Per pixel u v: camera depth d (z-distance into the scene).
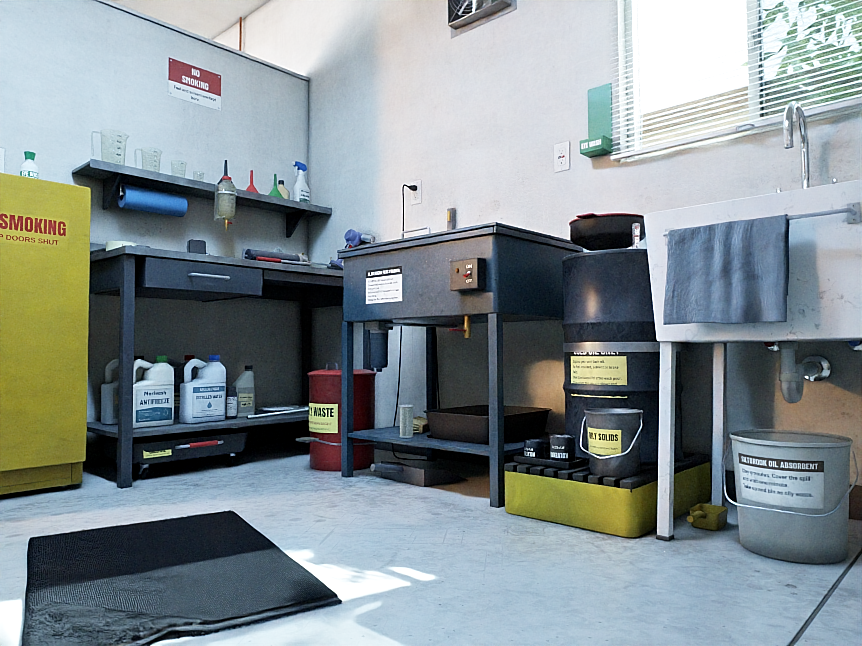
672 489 1.661
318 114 3.656
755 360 2.038
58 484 2.275
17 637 1.105
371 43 3.358
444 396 2.937
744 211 1.508
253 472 2.623
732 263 1.473
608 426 1.734
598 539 1.662
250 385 2.965
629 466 1.732
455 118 2.940
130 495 2.210
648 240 1.676
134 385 2.504
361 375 2.684
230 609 1.198
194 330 3.156
